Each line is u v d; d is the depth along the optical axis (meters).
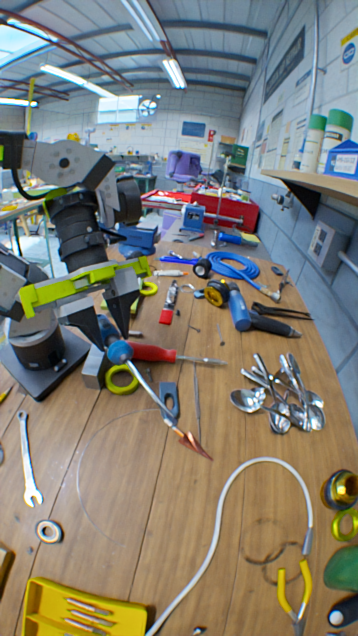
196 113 3.439
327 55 0.302
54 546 0.124
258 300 0.594
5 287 0.231
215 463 0.250
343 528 0.142
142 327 0.455
